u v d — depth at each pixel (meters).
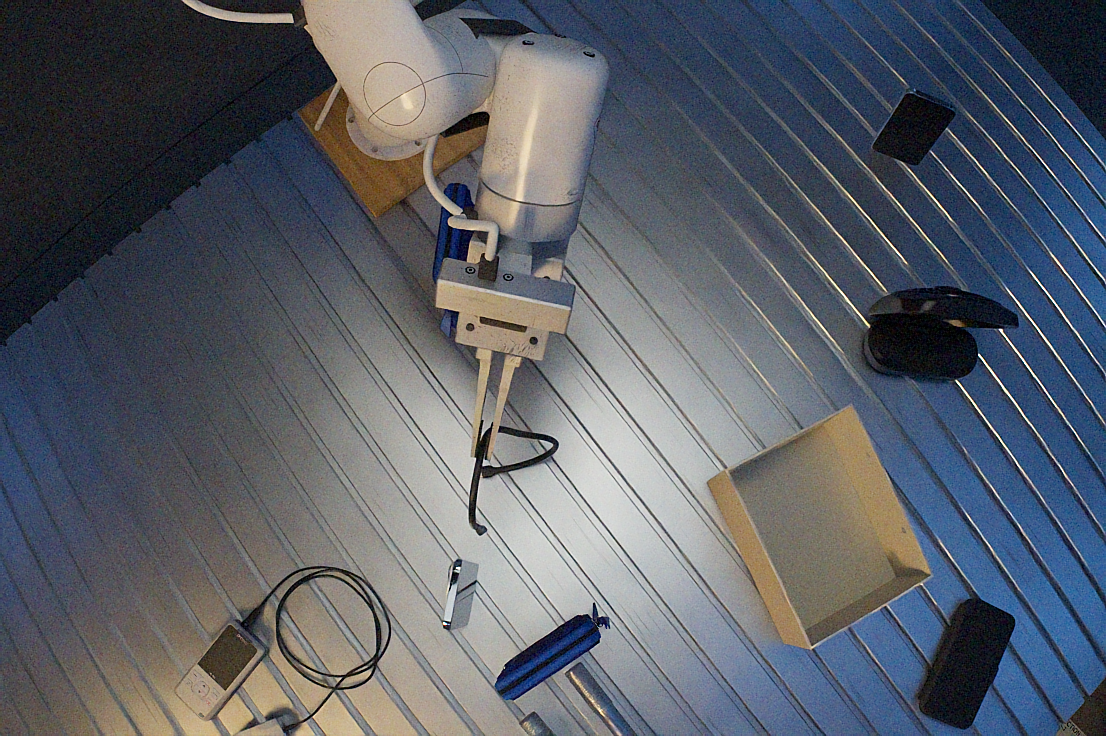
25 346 1.045
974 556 0.968
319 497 0.996
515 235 0.612
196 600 0.968
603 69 0.563
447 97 0.536
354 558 0.980
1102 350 1.025
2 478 1.003
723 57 1.126
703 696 0.939
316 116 1.094
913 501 0.985
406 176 1.071
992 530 0.974
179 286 1.059
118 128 1.970
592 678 0.930
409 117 0.540
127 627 0.960
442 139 1.083
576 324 1.040
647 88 1.114
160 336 1.045
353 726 0.934
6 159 1.963
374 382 1.027
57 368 1.037
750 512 0.983
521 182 0.590
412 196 1.082
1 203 1.933
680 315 1.042
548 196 0.596
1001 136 1.099
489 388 1.036
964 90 1.116
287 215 1.079
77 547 0.983
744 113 1.105
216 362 1.048
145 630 0.959
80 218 1.915
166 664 0.950
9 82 2.022
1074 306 1.040
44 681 0.942
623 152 1.092
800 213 1.071
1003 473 0.990
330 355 1.036
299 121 1.111
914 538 0.870
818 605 0.957
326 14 0.520
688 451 1.004
